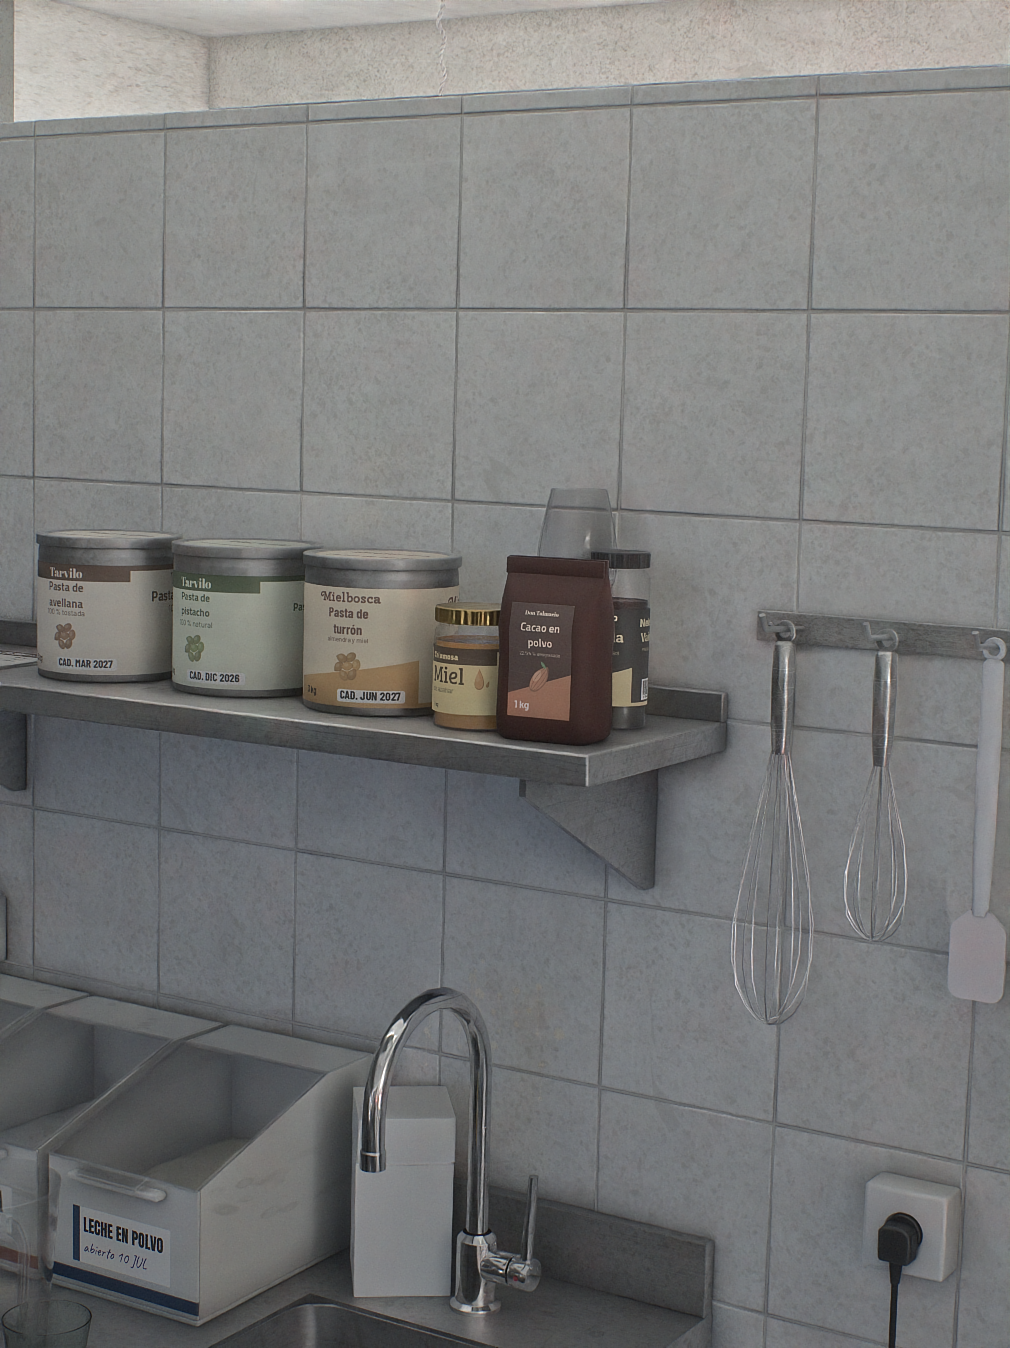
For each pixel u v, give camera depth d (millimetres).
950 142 2078
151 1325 2257
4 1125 2398
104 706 2318
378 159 2415
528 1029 2417
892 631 2100
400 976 2500
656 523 2278
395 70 4642
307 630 2253
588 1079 2382
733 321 2212
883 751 2110
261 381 2526
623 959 2346
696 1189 2325
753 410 2209
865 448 2150
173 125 2559
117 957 2723
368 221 2429
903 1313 2213
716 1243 2318
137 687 2390
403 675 2215
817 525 2184
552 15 4435
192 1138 2542
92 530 2533
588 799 2181
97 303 2644
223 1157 2470
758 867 2222
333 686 2225
